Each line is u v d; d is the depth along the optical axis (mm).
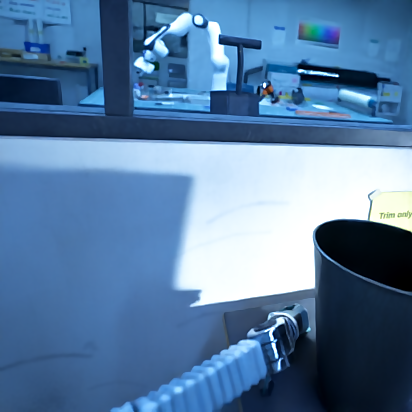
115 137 655
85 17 4653
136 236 710
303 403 603
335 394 571
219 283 820
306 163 803
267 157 762
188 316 817
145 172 676
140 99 2579
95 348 755
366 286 482
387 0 6178
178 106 2451
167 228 729
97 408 805
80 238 671
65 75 4776
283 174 790
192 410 431
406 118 6622
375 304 484
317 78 5783
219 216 764
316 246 548
